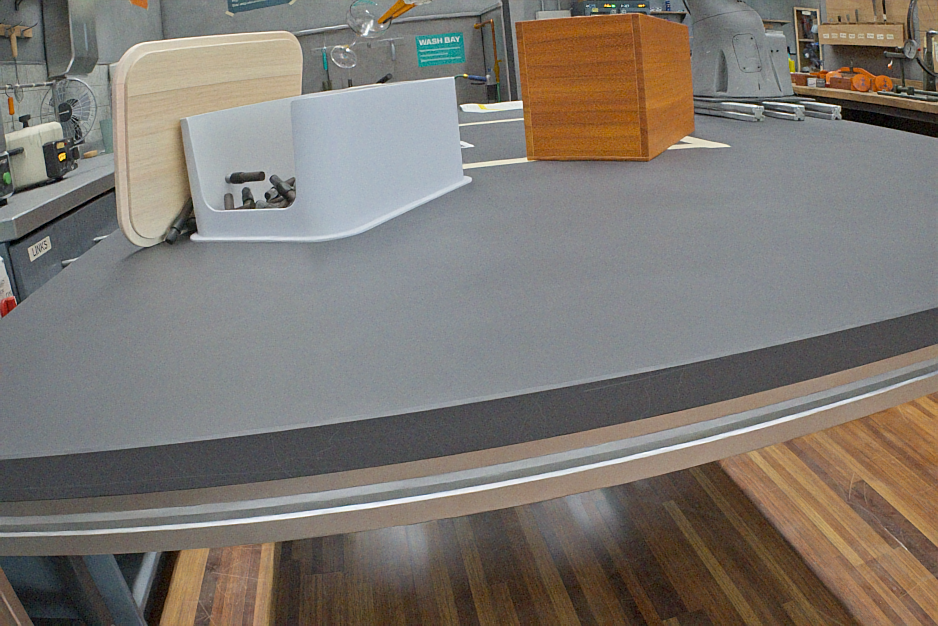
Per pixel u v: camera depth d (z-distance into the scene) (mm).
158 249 603
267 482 278
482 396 272
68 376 326
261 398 286
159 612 1283
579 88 803
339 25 3969
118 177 561
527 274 416
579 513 1551
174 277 497
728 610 1170
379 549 1491
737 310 328
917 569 1128
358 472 284
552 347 310
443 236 526
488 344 321
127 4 3068
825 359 297
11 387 316
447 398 273
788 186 610
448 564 1424
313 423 263
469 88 4208
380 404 273
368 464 272
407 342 332
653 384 283
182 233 659
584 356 297
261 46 683
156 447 254
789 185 615
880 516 1324
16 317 444
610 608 1237
